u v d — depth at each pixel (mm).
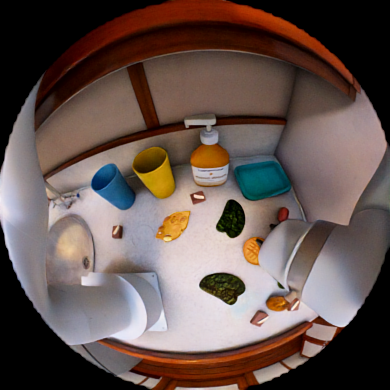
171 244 268
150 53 53
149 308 156
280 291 195
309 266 67
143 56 54
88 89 146
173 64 157
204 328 176
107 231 291
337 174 152
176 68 165
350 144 105
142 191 341
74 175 313
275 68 157
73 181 332
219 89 210
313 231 81
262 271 223
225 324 177
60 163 268
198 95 219
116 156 300
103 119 217
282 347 473
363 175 90
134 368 385
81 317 56
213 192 321
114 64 52
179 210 305
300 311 158
